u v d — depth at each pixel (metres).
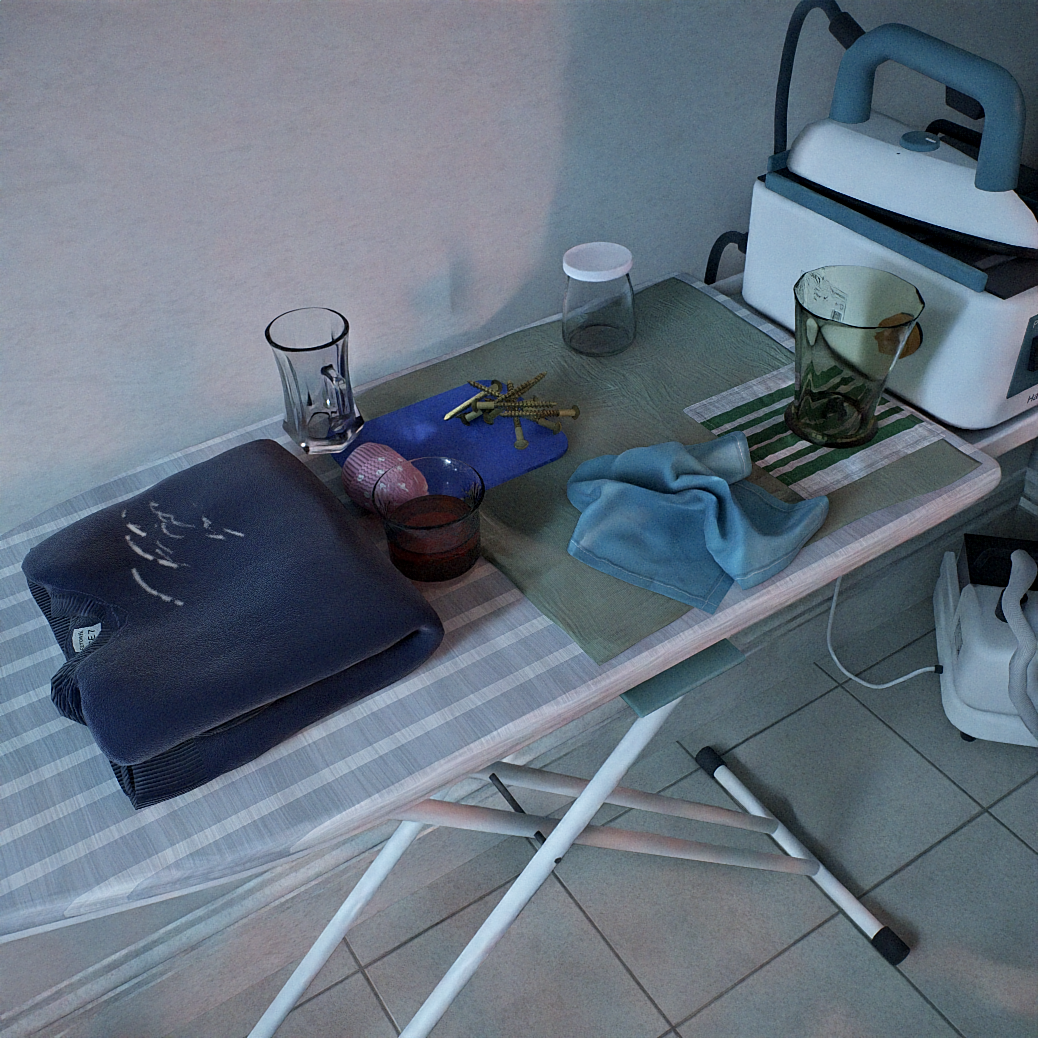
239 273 0.990
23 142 0.838
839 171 1.019
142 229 0.922
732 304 1.125
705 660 0.851
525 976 1.545
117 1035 1.443
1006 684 1.682
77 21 0.815
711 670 0.843
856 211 1.021
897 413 0.974
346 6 0.916
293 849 0.678
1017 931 1.574
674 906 1.618
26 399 0.945
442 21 0.969
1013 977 1.525
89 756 0.722
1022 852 1.668
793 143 1.052
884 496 0.892
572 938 1.585
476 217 1.096
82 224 0.893
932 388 0.983
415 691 0.754
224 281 0.986
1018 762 1.789
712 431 0.963
